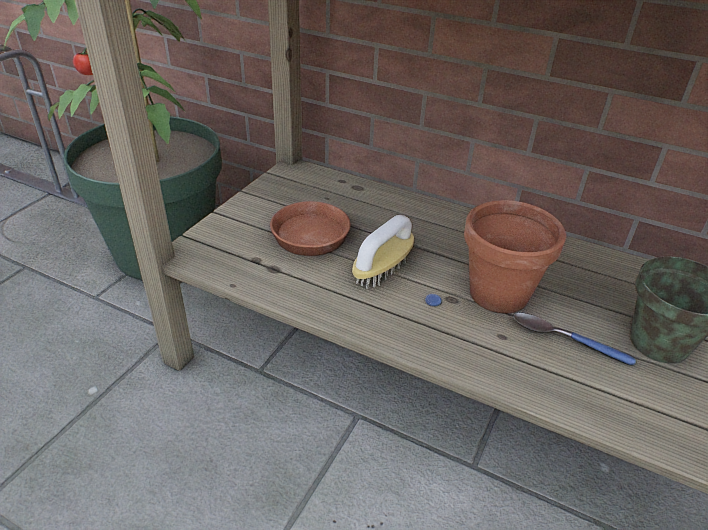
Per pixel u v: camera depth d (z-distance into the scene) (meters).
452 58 1.108
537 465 1.023
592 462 1.031
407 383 1.160
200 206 1.304
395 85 1.194
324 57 1.236
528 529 0.930
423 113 1.198
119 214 1.229
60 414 1.076
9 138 1.936
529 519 0.943
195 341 1.237
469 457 1.031
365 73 1.211
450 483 0.990
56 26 1.566
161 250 0.999
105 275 1.395
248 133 1.451
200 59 1.396
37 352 1.194
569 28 0.987
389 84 1.199
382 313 0.936
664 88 0.968
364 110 1.260
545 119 1.088
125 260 1.343
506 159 1.167
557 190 1.152
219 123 1.478
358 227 1.126
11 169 1.763
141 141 0.879
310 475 0.994
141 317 1.289
